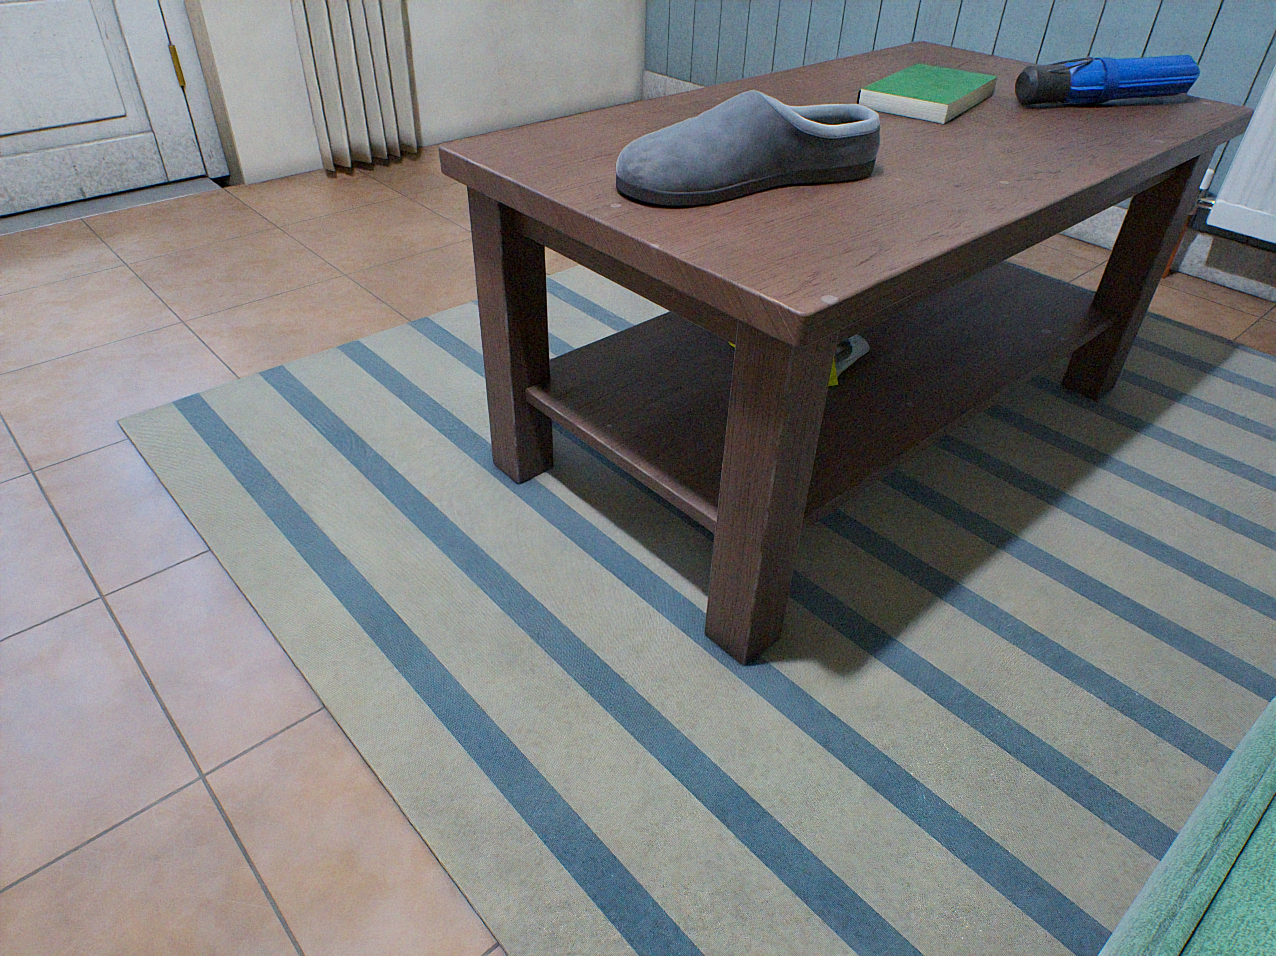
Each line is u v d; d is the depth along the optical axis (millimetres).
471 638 923
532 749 816
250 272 1634
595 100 2550
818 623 951
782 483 762
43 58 1731
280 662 899
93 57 1784
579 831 752
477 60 2240
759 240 726
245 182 2001
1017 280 1337
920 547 1054
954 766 812
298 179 2039
